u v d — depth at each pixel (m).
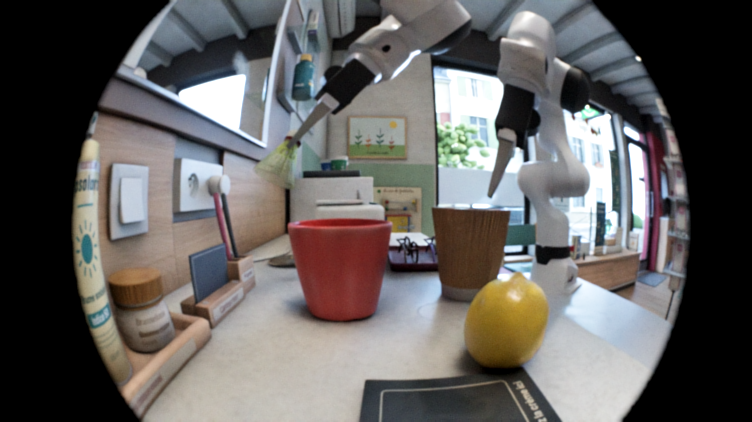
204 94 0.328
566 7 1.255
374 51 0.350
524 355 0.150
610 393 0.096
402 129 2.357
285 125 0.900
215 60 0.330
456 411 0.124
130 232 0.205
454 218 0.315
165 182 0.289
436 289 0.381
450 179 2.601
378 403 0.136
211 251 0.269
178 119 0.284
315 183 1.038
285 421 0.121
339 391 0.159
